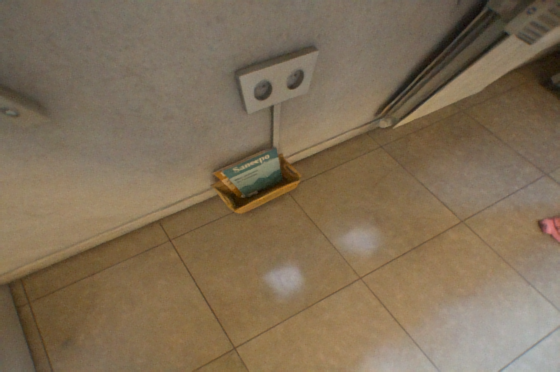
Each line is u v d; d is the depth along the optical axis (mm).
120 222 555
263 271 627
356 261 641
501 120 838
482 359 561
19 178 244
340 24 238
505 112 852
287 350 560
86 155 257
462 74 386
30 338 559
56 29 135
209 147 379
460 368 553
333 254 647
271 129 422
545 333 584
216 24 177
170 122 268
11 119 158
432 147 788
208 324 577
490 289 621
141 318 579
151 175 382
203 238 657
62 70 159
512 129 823
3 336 526
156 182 419
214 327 575
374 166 756
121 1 136
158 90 214
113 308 586
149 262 630
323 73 316
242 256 640
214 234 662
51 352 549
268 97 294
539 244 670
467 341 574
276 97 303
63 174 272
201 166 443
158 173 387
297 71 282
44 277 610
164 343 560
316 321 584
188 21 165
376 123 744
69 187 305
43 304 587
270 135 449
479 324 589
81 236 524
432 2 273
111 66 171
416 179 742
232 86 256
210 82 234
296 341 567
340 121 570
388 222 685
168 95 226
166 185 456
